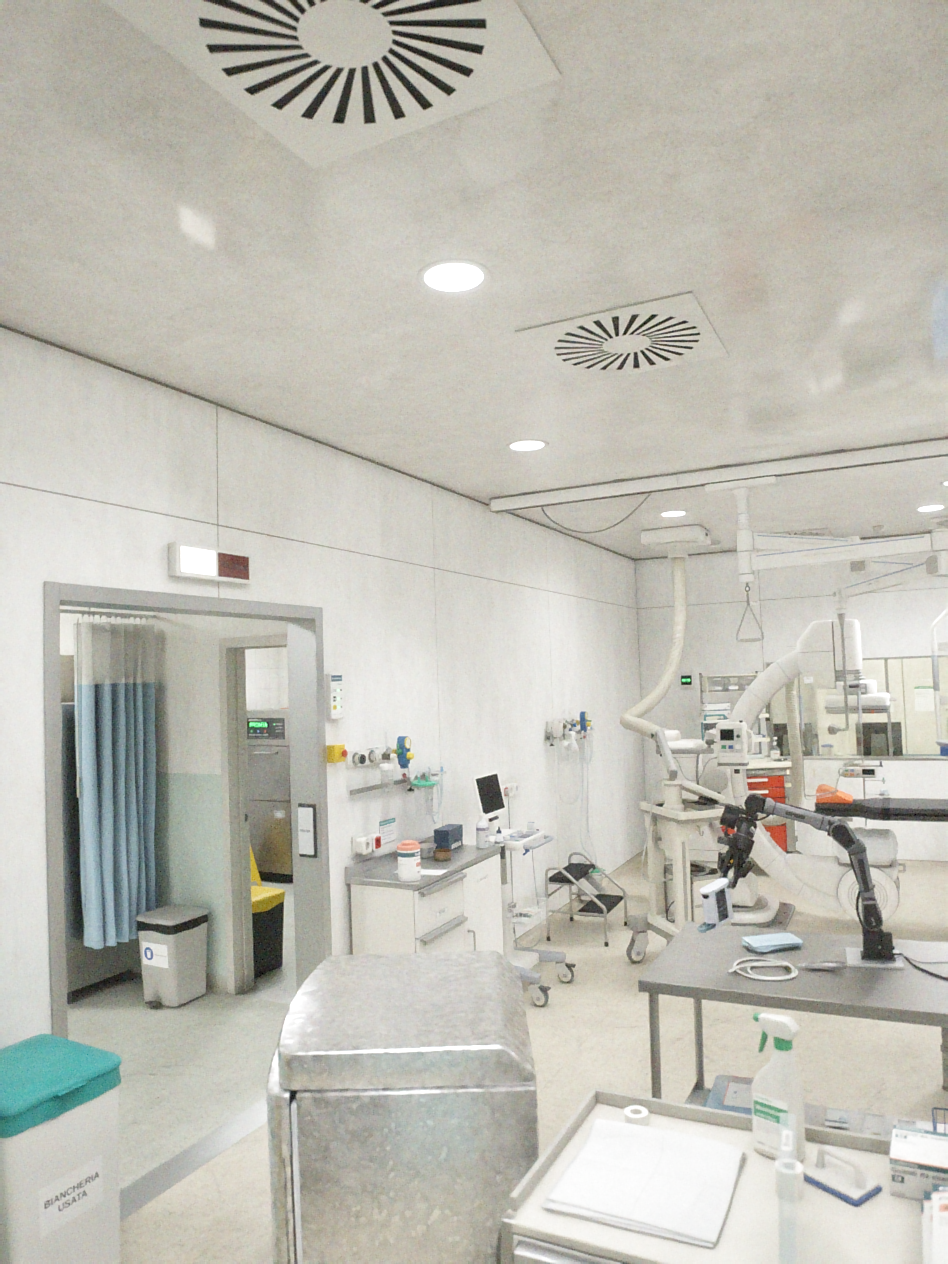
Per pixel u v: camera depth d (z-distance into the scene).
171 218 2.081
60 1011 2.667
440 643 5.054
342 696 4.099
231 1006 4.804
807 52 1.564
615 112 1.739
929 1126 2.696
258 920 5.311
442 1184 1.928
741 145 1.860
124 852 4.942
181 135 1.758
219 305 2.585
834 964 2.540
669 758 5.258
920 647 7.565
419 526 4.913
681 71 1.616
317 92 1.635
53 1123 2.163
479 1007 2.206
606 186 2.016
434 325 2.803
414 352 3.031
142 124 1.714
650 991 2.546
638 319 2.784
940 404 3.799
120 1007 4.810
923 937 5.531
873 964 2.555
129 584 3.039
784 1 1.436
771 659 8.156
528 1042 2.119
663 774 6.293
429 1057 1.959
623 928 6.077
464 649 5.322
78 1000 4.926
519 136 1.813
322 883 3.916
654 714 8.658
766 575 8.207
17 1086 2.156
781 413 3.890
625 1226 1.372
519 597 6.125
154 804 5.166
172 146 1.794
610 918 6.342
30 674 2.665
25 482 2.685
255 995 4.968
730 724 5.408
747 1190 1.463
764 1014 1.607
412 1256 1.918
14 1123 2.068
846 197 2.078
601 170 1.949
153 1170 3.126
